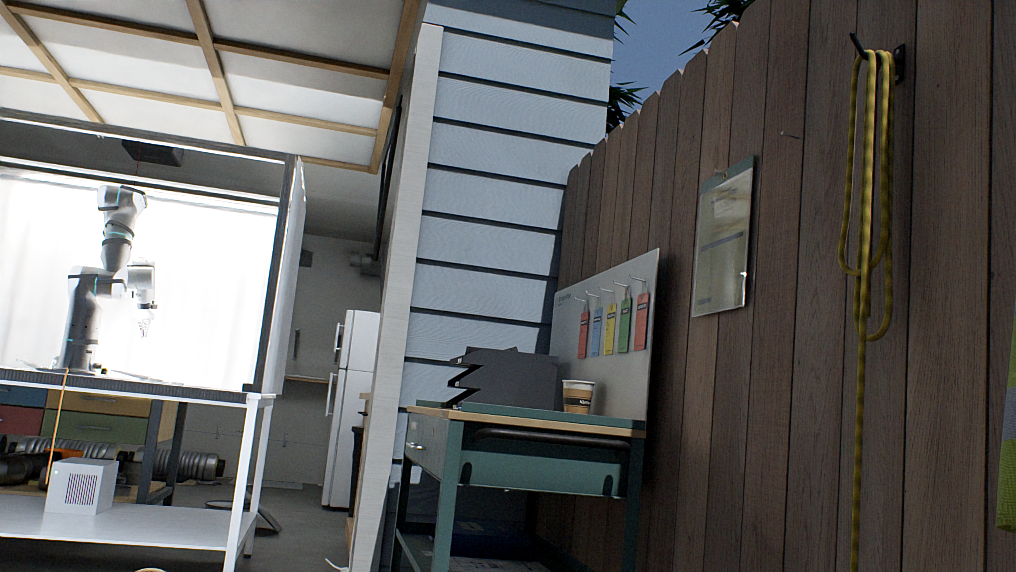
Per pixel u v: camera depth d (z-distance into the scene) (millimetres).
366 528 2734
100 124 3250
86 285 3221
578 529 2409
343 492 6189
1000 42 1046
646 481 1967
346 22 2649
